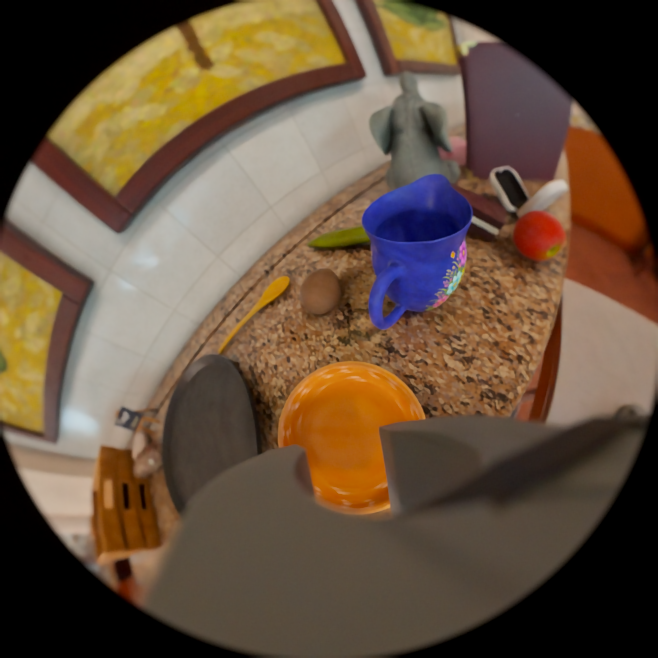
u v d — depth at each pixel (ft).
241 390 0.855
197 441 0.829
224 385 0.932
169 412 1.048
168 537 0.539
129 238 0.759
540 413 0.419
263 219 1.344
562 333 0.433
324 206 1.504
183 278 1.199
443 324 0.587
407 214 0.517
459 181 0.908
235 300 1.352
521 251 0.475
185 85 0.335
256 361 0.920
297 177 1.262
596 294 0.339
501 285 0.523
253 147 0.912
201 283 1.326
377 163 1.560
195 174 0.816
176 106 0.408
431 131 0.597
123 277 0.852
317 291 0.704
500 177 0.569
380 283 0.400
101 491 0.459
